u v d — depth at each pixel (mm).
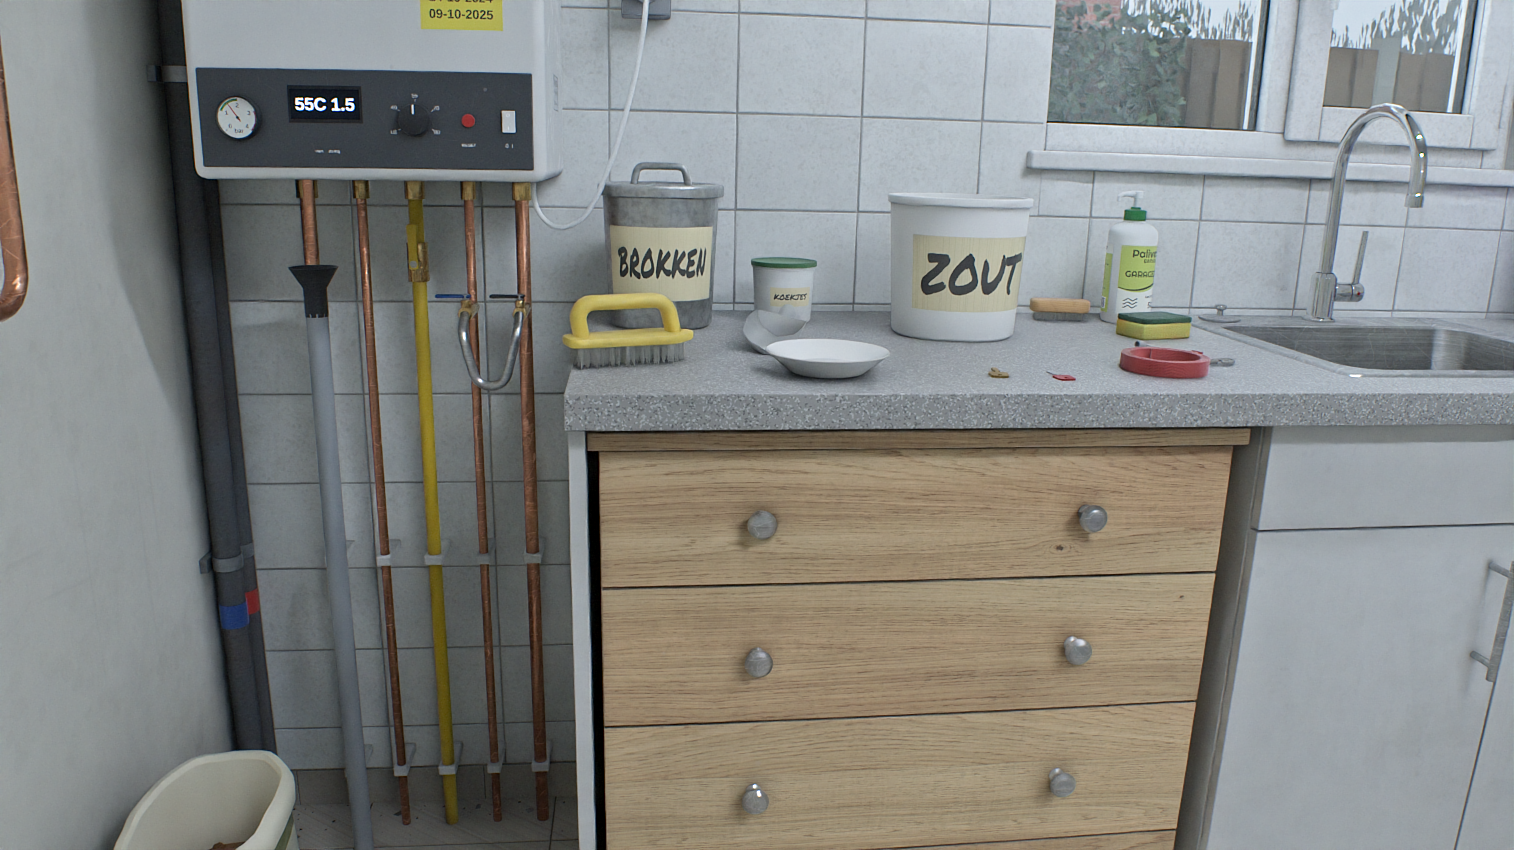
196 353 1571
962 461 1252
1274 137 1924
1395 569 1338
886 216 1752
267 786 1422
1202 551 1321
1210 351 1473
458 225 1674
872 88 1697
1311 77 1882
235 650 1693
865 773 1343
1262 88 1921
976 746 1353
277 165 1301
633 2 1574
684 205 1473
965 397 1167
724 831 1340
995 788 1372
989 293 1471
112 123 1363
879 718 1326
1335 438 1280
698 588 1253
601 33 1628
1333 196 1731
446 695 1787
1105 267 1707
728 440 1199
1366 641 1360
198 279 1546
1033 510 1279
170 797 1352
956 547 1279
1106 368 1330
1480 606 1369
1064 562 1302
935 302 1478
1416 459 1301
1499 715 1419
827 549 1260
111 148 1361
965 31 1691
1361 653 1364
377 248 1668
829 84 1688
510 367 1546
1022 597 1307
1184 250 1827
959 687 1328
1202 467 1292
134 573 1425
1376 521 1316
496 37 1297
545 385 1755
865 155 1722
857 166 1726
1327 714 1381
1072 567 1305
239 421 1681
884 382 1214
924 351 1413
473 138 1321
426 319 1631
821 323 1624
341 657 1605
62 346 1243
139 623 1437
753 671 1253
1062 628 1325
